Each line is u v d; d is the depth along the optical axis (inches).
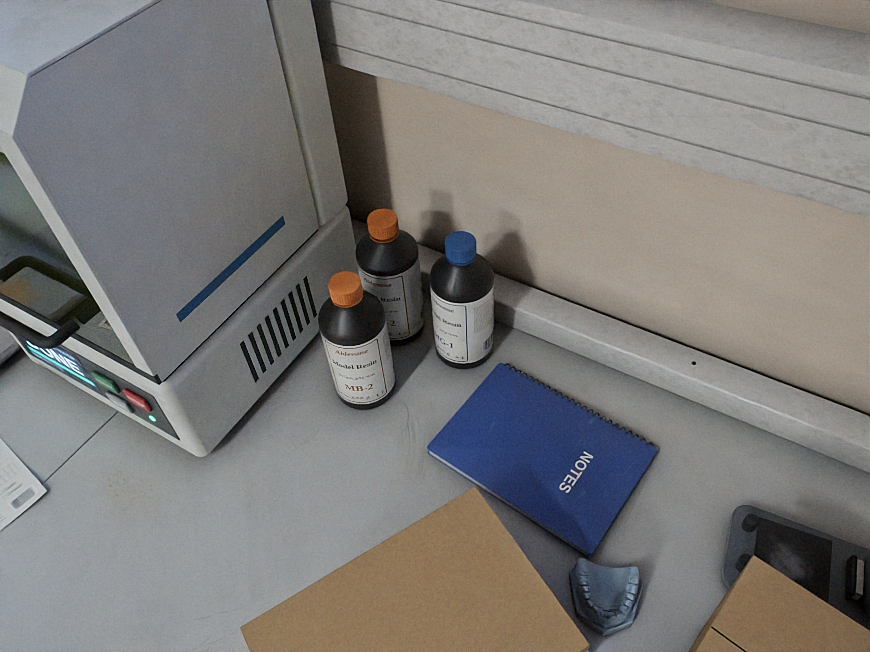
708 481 30.64
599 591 27.22
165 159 23.76
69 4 21.27
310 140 29.94
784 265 28.07
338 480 31.46
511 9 24.02
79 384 33.94
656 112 23.80
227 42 24.24
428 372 35.06
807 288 28.25
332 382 34.93
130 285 24.45
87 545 30.05
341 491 31.11
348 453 32.32
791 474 30.68
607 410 33.17
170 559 29.48
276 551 29.48
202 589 28.61
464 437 32.04
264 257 30.27
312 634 23.84
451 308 31.63
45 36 20.06
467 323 32.29
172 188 24.48
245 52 25.11
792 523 28.50
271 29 25.79
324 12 28.39
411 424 33.16
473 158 32.82
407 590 24.63
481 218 35.28
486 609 24.10
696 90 22.58
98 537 30.26
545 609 24.01
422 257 38.06
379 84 32.76
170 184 24.34
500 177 32.75
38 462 32.78
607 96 24.35
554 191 31.63
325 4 28.09
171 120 23.39
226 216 27.32
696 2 22.98
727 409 32.38
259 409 34.10
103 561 29.57
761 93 21.59
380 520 30.15
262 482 31.57
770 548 27.84
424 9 25.83
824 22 21.61
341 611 24.28
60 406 34.75
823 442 30.66
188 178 24.94
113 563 29.49
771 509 29.70
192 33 22.86
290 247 31.62
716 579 27.94
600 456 31.11
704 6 22.78
